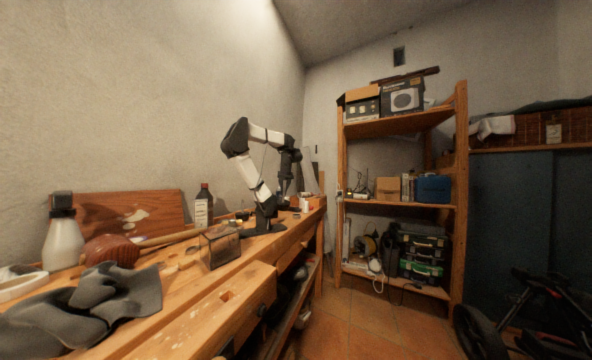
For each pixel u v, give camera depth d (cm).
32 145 28.4
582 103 63.5
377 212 146.2
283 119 141.3
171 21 52.0
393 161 138.5
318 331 82.1
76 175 33.9
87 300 15.3
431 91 122.0
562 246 67.7
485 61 104.1
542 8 88.6
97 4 35.6
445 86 116.9
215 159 72.8
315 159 181.5
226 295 22.7
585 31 74.8
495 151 79.1
